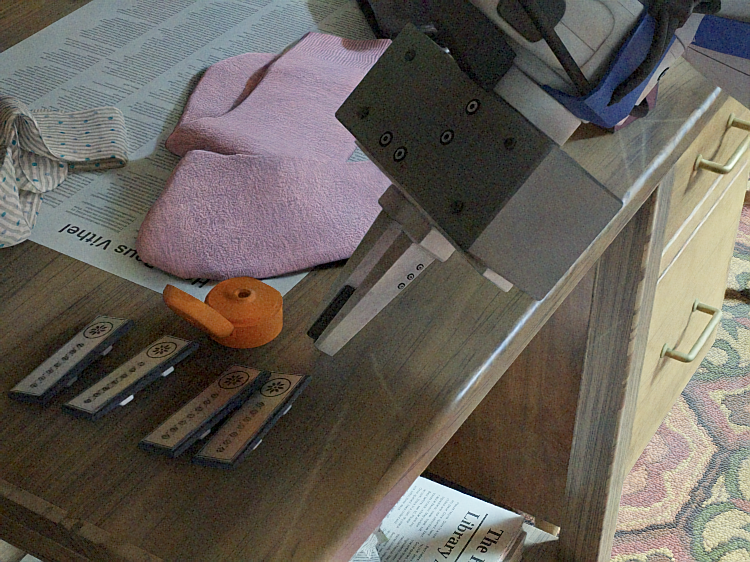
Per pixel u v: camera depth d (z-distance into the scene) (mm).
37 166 881
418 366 749
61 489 673
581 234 645
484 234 617
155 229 817
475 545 1306
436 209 637
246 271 804
